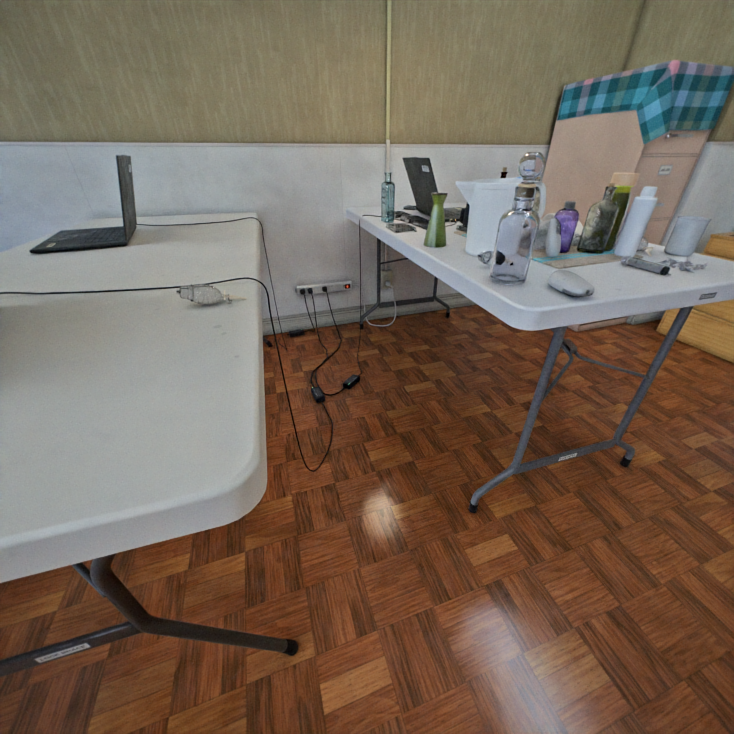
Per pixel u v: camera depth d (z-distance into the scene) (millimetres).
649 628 805
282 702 699
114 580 481
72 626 814
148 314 605
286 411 1498
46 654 519
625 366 1805
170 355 479
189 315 600
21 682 727
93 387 413
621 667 744
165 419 362
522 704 694
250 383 419
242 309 623
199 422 357
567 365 953
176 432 345
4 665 503
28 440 336
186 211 1680
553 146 2078
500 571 917
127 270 842
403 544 982
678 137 1656
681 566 926
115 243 1048
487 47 1747
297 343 2044
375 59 1622
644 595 865
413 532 1013
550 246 896
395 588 882
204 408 377
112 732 663
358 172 1844
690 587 881
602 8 1828
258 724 672
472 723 671
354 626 811
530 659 756
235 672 740
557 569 921
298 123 1652
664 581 894
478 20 1675
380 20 1554
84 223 1451
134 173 1542
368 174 1865
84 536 264
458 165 2000
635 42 1955
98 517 264
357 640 788
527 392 1610
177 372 441
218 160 1618
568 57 1899
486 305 725
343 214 1930
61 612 839
